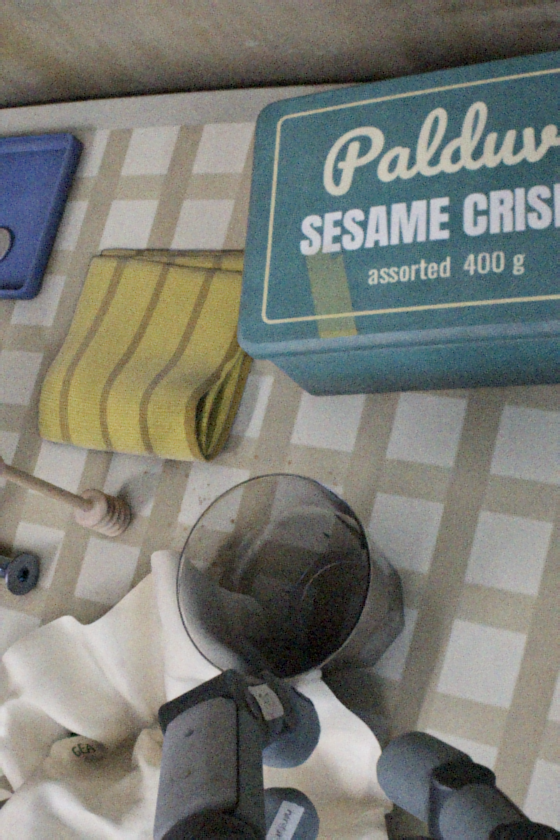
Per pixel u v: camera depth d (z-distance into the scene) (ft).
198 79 2.006
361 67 1.790
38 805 1.515
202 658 1.455
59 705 1.668
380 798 1.477
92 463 1.913
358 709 1.536
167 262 1.895
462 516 1.510
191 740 0.680
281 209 1.508
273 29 1.753
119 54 1.989
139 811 1.479
